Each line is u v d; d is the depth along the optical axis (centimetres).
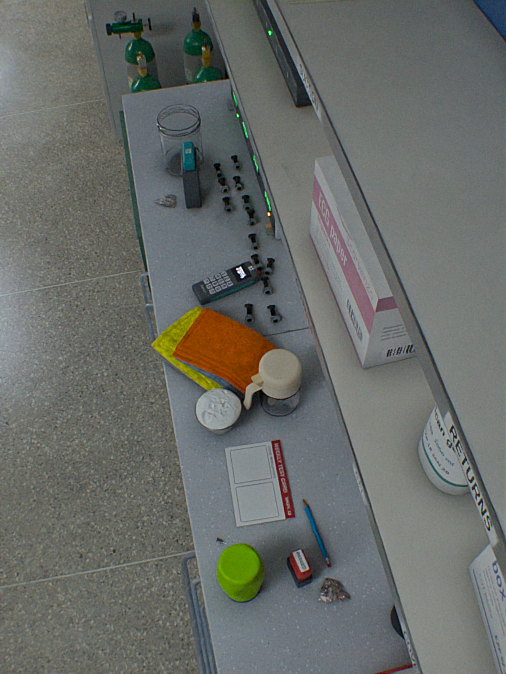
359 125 64.5
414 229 57.0
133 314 249.8
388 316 79.1
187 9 245.4
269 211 149.7
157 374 235.7
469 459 45.6
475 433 46.6
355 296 84.1
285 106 117.6
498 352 50.2
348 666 101.6
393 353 86.8
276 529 114.0
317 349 91.3
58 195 284.4
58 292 255.7
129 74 237.5
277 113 116.5
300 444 122.6
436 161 61.7
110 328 246.4
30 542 202.8
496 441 46.2
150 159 164.4
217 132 169.7
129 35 249.0
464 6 77.1
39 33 354.9
